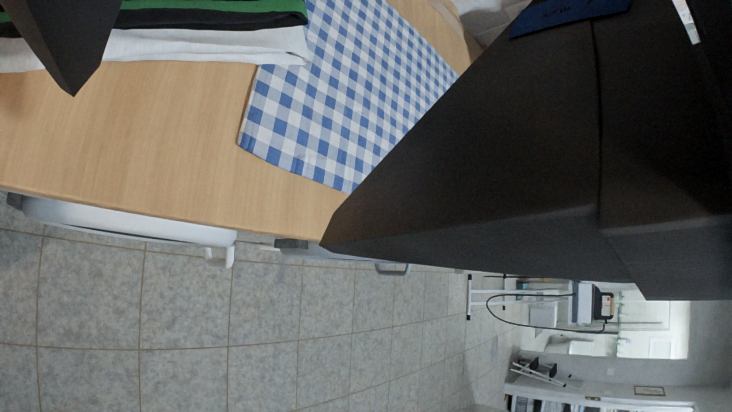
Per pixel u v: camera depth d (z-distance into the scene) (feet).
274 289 4.222
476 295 8.877
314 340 4.606
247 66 0.986
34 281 2.149
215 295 3.600
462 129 0.197
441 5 2.210
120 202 0.681
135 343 2.820
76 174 0.603
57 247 2.365
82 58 0.184
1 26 0.385
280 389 4.060
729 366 6.257
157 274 3.122
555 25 0.165
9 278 1.963
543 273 0.167
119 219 1.268
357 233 0.244
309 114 1.152
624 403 7.440
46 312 2.192
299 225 1.093
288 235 1.063
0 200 1.961
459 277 8.152
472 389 8.407
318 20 1.223
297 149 1.097
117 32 0.642
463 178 0.171
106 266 2.721
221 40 0.852
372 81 1.444
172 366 3.072
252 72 0.999
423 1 1.996
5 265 1.948
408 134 0.263
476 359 8.673
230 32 0.904
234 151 0.936
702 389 6.509
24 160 0.507
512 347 11.180
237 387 3.609
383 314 5.811
